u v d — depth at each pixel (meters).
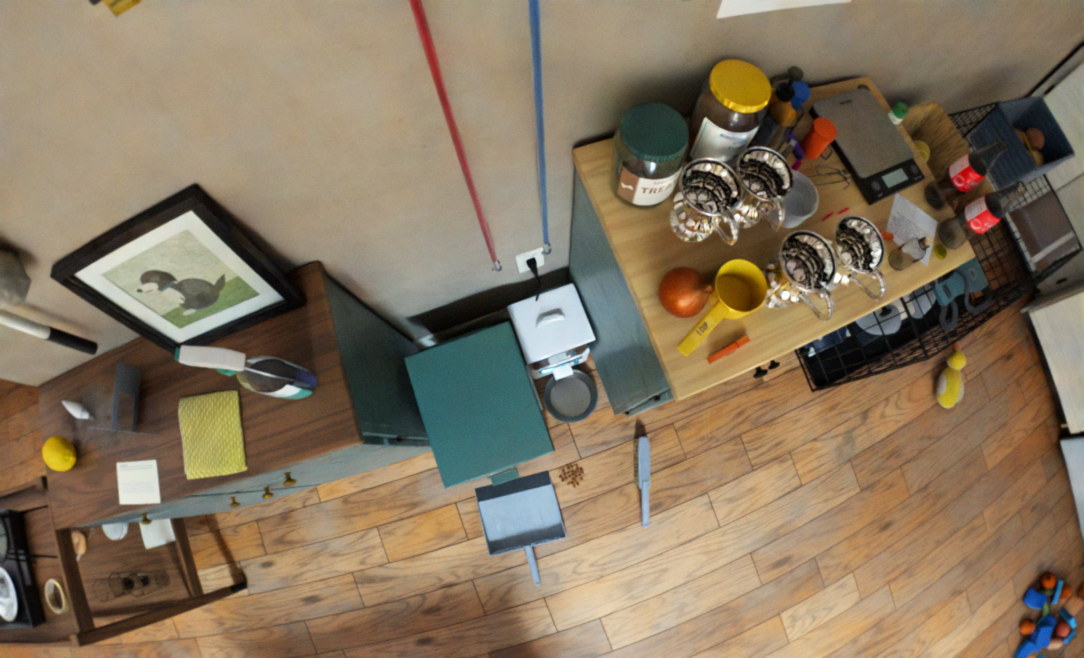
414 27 0.497
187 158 0.515
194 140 0.496
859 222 0.666
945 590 1.347
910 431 1.536
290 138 0.574
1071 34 0.968
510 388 1.192
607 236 0.801
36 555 0.662
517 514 1.481
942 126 1.037
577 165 0.829
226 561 1.407
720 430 1.557
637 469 1.504
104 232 0.542
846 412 1.564
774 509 1.476
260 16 0.397
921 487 1.473
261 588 1.386
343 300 0.978
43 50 0.283
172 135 0.471
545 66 0.637
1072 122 1.192
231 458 0.762
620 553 1.446
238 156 0.558
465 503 1.494
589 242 0.997
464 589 1.411
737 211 0.735
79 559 1.128
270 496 0.997
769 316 0.740
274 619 1.354
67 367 0.797
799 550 1.431
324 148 0.620
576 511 1.487
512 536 1.461
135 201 0.528
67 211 0.468
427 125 0.665
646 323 0.747
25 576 0.695
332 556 1.432
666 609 1.388
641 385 0.970
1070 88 1.147
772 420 1.563
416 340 1.561
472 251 1.109
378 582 1.411
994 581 1.336
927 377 1.592
